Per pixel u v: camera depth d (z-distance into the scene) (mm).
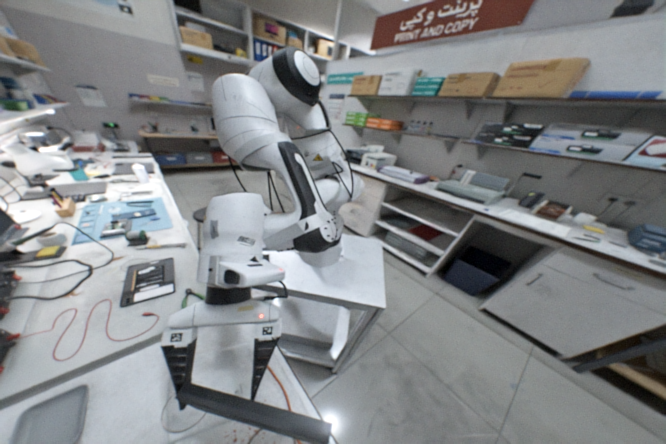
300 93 391
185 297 603
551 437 903
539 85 1168
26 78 2019
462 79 1419
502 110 1485
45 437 287
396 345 1206
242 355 410
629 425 972
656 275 847
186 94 3323
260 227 320
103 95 2839
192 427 312
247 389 361
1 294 522
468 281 1589
